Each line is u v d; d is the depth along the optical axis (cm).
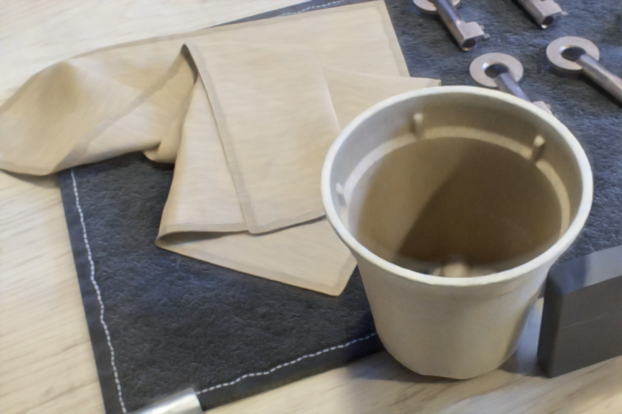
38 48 55.3
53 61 54.4
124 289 43.1
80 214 46.2
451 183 40.6
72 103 50.3
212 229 44.4
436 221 41.9
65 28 56.4
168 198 45.4
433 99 38.1
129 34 55.7
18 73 53.9
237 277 43.3
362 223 38.7
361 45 53.4
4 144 49.9
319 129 47.5
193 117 47.7
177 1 57.6
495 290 33.2
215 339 41.1
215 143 47.1
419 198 40.8
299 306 42.1
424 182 40.4
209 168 46.2
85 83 50.4
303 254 43.9
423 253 42.9
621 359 40.1
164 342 41.1
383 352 40.8
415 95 37.9
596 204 45.2
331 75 50.9
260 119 48.4
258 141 47.3
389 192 39.7
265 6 56.9
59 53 54.9
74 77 50.5
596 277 35.8
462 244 42.7
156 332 41.5
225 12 56.7
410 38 53.8
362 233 38.8
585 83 50.8
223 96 49.1
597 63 50.3
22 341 41.9
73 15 57.2
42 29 56.4
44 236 45.8
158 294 42.8
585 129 48.5
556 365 38.9
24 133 50.4
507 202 40.1
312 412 39.1
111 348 41.0
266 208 45.5
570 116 49.2
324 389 39.7
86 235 45.3
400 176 39.7
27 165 48.4
